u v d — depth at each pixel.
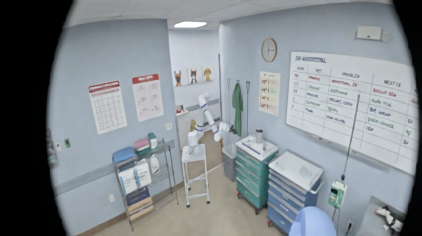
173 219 2.882
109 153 2.512
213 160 4.402
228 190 3.471
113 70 2.328
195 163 4.309
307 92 2.280
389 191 1.669
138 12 2.003
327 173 2.281
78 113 2.115
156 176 3.146
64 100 1.951
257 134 2.902
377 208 1.681
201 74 5.118
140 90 2.652
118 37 2.276
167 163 3.211
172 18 2.709
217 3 1.944
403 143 1.479
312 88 2.212
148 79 2.701
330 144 2.089
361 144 1.849
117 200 2.725
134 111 2.656
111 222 2.708
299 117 2.454
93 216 2.482
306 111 2.348
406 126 1.431
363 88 1.727
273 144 2.915
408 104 1.382
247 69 3.114
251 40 2.898
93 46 2.082
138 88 2.625
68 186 2.135
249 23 2.854
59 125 1.951
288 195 2.234
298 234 1.638
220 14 2.644
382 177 1.720
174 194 3.177
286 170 2.298
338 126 2.034
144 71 2.634
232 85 3.551
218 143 5.167
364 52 1.656
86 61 2.061
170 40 4.292
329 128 2.132
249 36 2.915
